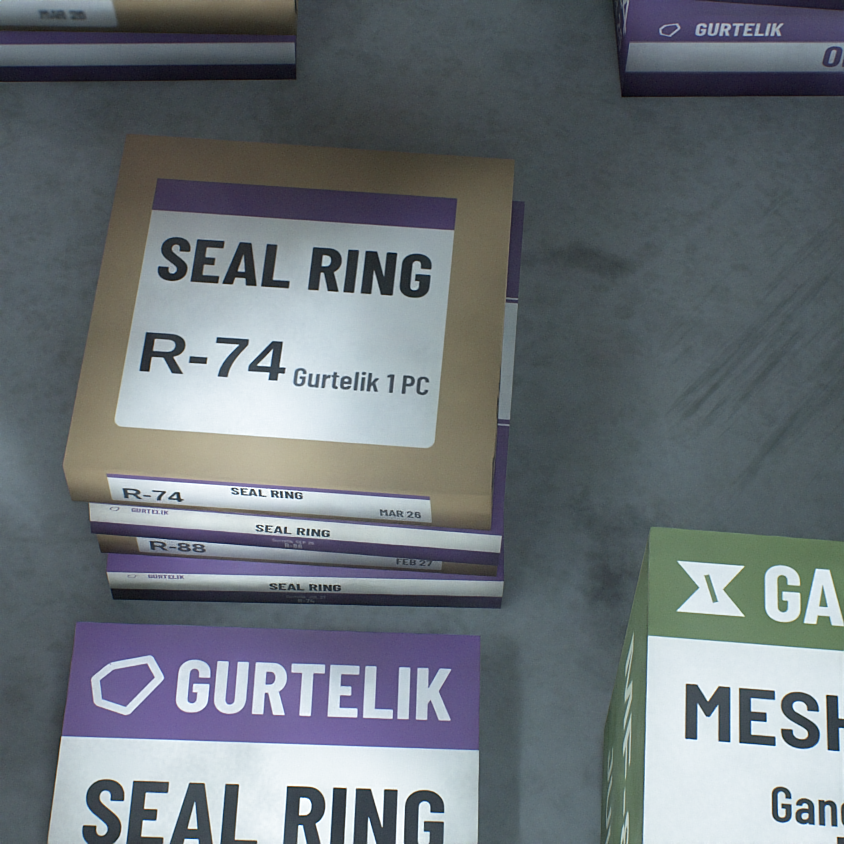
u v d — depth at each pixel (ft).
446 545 1.699
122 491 1.665
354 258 1.750
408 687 1.722
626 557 1.854
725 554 1.458
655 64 2.102
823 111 2.137
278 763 1.684
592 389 1.949
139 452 1.645
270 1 2.034
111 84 2.140
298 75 2.151
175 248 1.752
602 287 2.013
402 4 2.207
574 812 1.725
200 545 1.763
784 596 1.441
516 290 1.803
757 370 1.964
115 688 1.717
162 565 1.779
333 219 1.772
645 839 1.345
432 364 1.696
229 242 1.757
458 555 1.712
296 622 1.814
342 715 1.708
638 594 1.523
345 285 1.735
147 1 2.035
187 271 1.740
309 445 1.653
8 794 1.725
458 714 1.710
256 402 1.672
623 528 1.870
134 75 2.136
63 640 1.801
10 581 1.831
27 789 1.728
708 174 2.090
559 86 2.149
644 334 1.984
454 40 2.181
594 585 1.839
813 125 2.126
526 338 1.979
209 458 1.644
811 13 2.049
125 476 1.645
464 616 1.820
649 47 2.080
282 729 1.700
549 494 1.888
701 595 1.441
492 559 1.713
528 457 1.908
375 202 1.782
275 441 1.654
